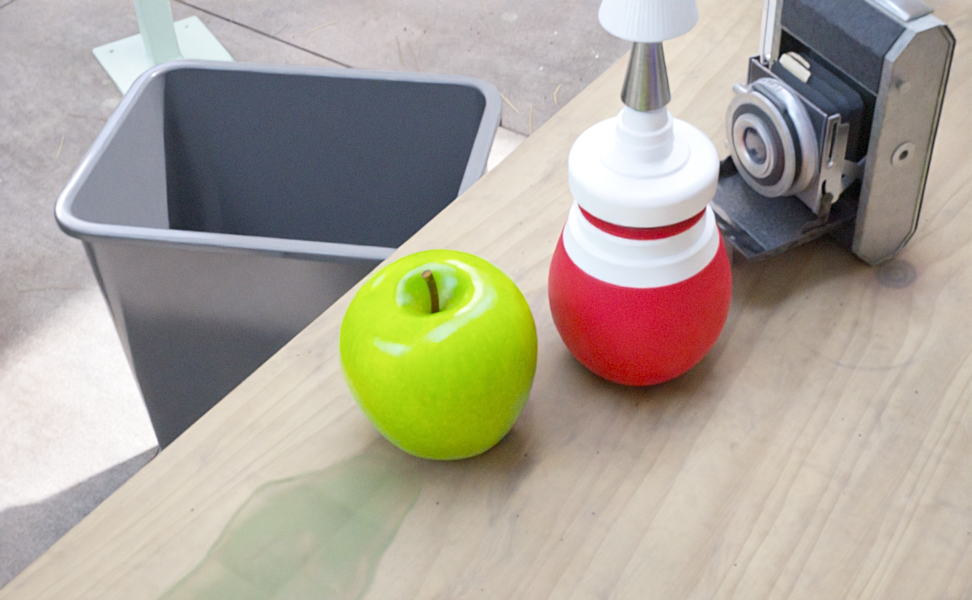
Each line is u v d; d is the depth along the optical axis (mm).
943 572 492
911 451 534
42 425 1782
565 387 569
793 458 534
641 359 537
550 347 587
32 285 1991
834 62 571
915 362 570
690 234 518
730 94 721
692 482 528
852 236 603
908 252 621
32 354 1882
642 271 517
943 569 492
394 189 1531
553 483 531
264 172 1551
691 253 520
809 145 566
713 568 498
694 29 770
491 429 512
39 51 2473
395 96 1452
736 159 606
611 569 500
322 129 1497
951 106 703
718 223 592
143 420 1779
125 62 2418
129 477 1708
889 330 584
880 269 613
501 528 516
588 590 494
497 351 496
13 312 1949
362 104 1466
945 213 640
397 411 501
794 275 613
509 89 2305
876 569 494
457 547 511
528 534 514
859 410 551
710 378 569
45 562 516
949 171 663
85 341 1896
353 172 1527
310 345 596
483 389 495
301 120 1495
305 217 1581
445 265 516
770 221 605
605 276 523
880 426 544
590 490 528
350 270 1262
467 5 2516
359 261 1230
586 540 510
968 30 755
